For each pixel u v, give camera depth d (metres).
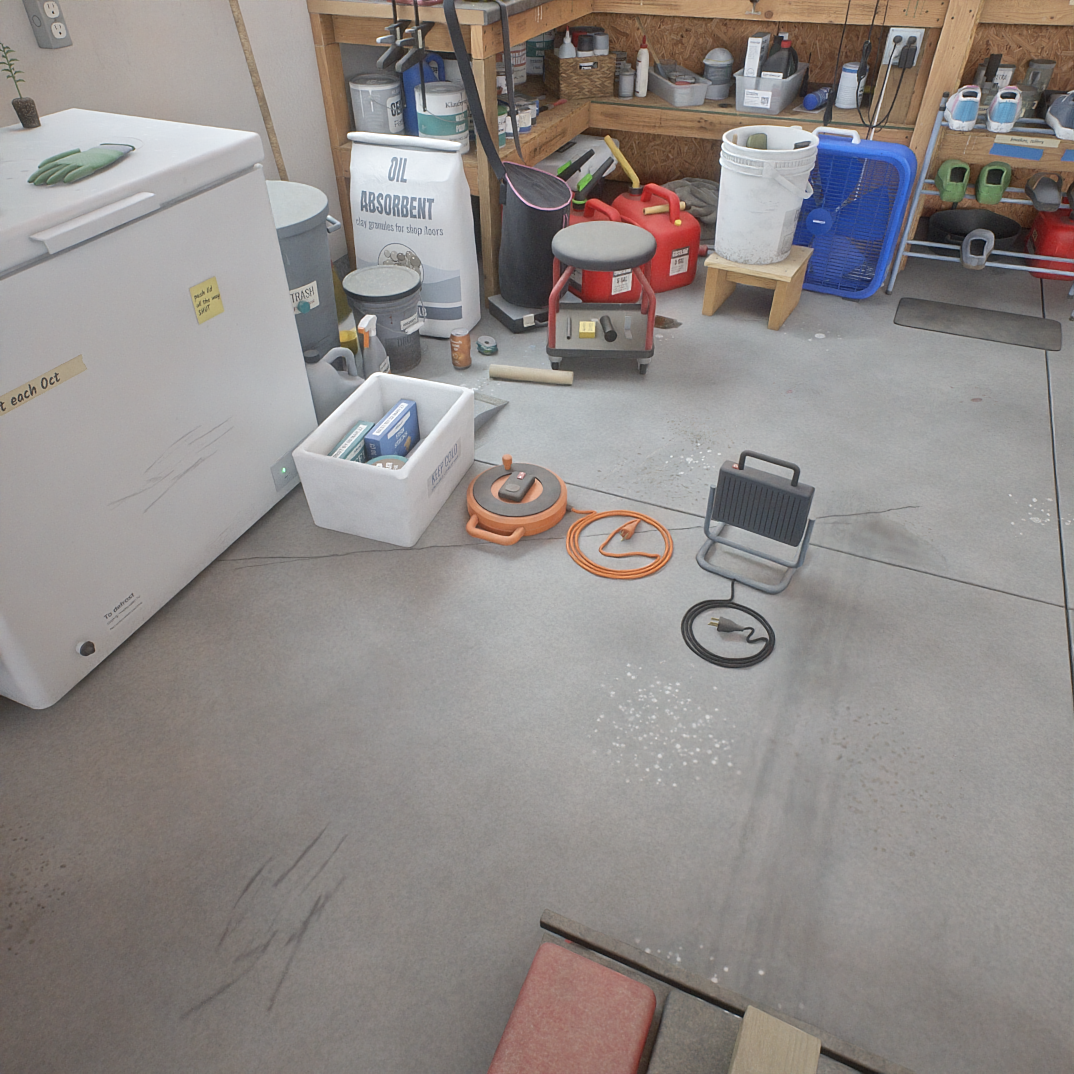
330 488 1.938
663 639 1.750
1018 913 1.302
